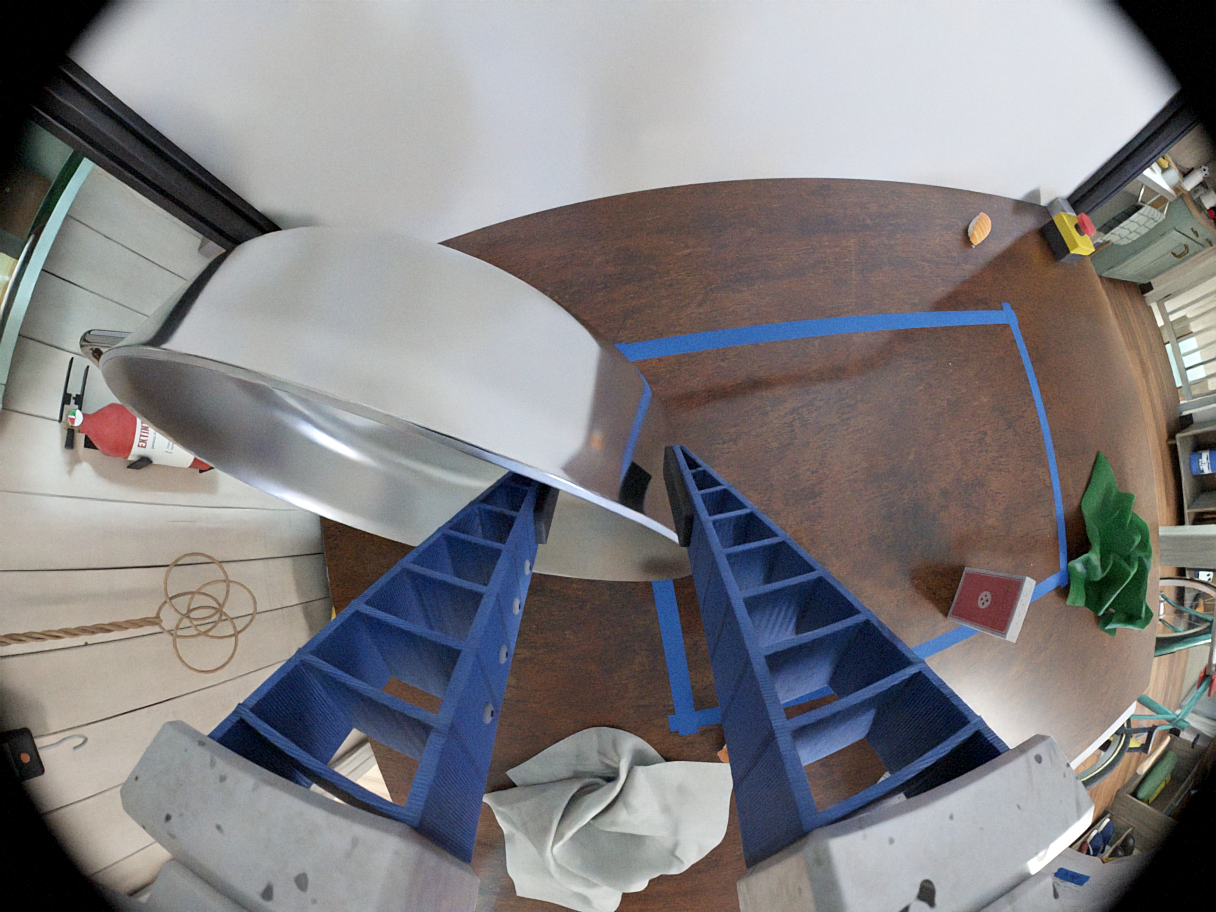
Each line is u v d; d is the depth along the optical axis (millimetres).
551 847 267
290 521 707
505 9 165
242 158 197
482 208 383
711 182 395
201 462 446
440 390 62
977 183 343
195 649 387
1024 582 218
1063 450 303
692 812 284
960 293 346
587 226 400
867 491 332
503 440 64
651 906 281
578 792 308
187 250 431
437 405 60
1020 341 328
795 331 360
